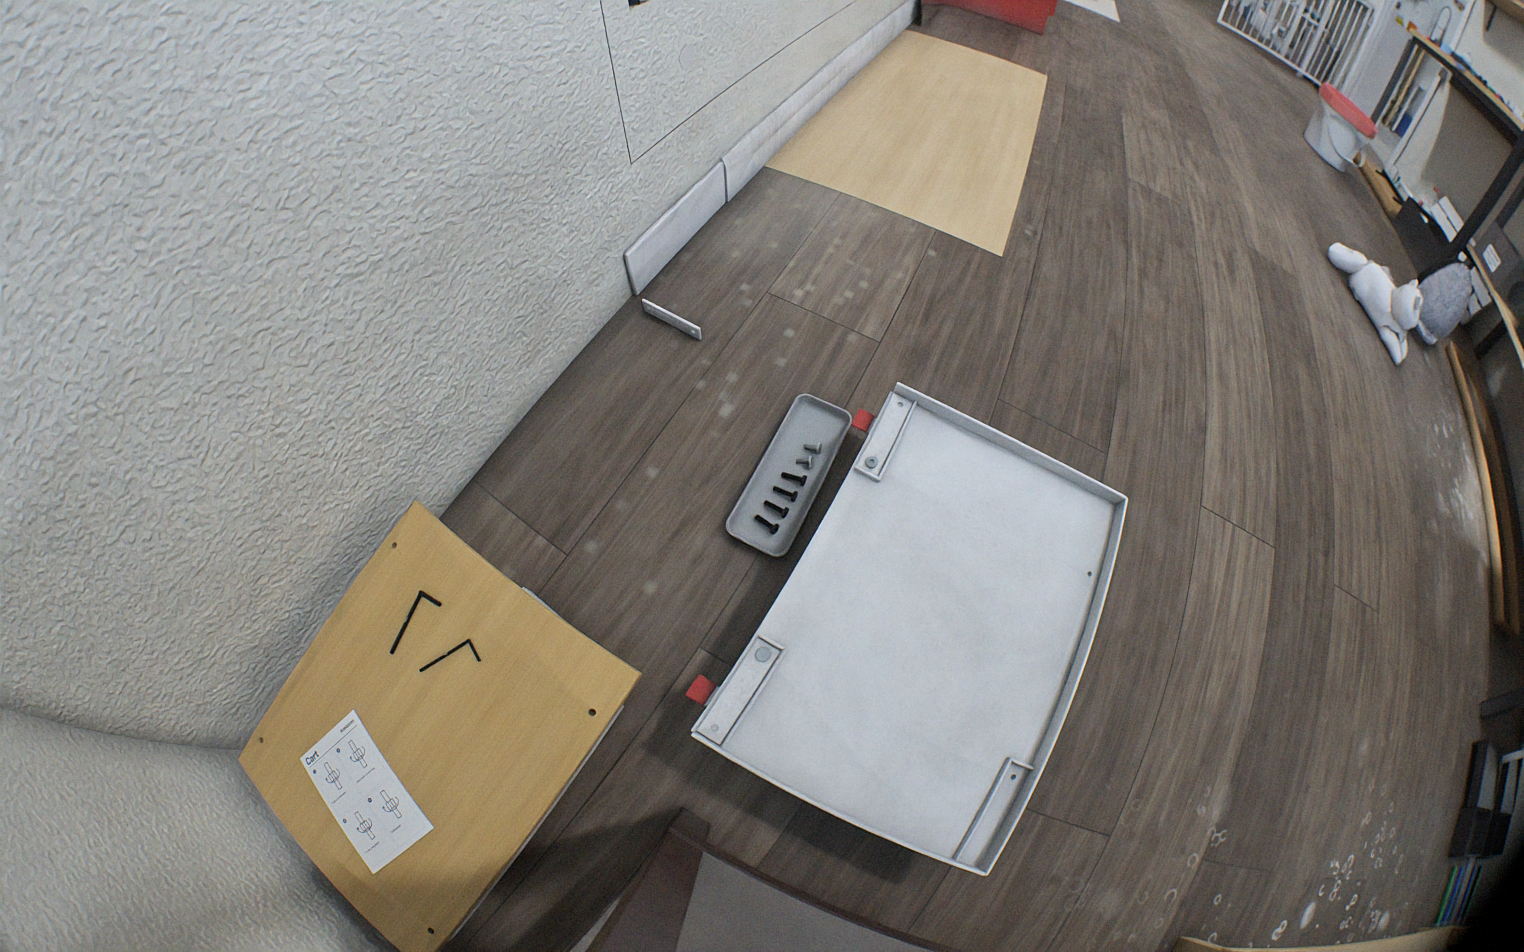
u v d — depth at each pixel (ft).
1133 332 2.239
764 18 2.397
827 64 3.327
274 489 1.206
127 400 0.731
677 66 2.029
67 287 0.533
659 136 2.165
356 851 0.931
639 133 2.042
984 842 0.969
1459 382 1.512
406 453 1.668
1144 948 0.661
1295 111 4.351
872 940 0.810
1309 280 2.382
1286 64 6.029
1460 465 1.204
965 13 4.851
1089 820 1.086
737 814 1.303
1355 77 4.306
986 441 1.703
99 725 0.621
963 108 3.488
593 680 1.300
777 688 1.321
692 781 1.378
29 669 0.426
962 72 3.869
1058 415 2.024
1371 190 3.279
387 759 1.130
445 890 0.899
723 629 1.674
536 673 1.312
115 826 0.406
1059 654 1.261
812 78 3.197
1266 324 2.193
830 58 3.336
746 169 2.927
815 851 1.206
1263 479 1.677
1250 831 0.791
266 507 1.192
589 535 1.895
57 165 0.433
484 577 1.481
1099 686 1.373
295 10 0.760
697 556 1.830
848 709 1.266
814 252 2.648
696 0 1.904
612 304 2.445
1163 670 1.340
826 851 1.202
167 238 0.728
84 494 0.643
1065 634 1.293
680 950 0.834
